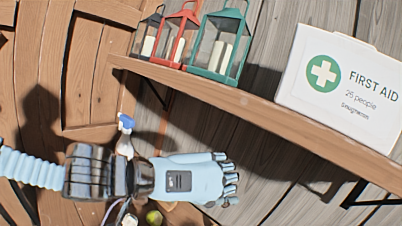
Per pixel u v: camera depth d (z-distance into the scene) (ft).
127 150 1.799
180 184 0.618
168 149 2.184
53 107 1.321
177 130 2.040
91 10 1.237
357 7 0.639
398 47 0.480
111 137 2.281
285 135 0.504
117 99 2.253
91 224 1.034
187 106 1.905
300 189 1.101
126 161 0.553
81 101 1.745
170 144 2.148
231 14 0.824
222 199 0.740
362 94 0.479
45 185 0.700
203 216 1.654
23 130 1.041
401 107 0.336
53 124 1.377
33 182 0.626
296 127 0.477
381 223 0.541
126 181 0.510
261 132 1.365
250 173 1.446
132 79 2.183
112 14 1.470
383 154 0.408
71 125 1.720
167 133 2.169
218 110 1.642
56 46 1.101
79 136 1.773
